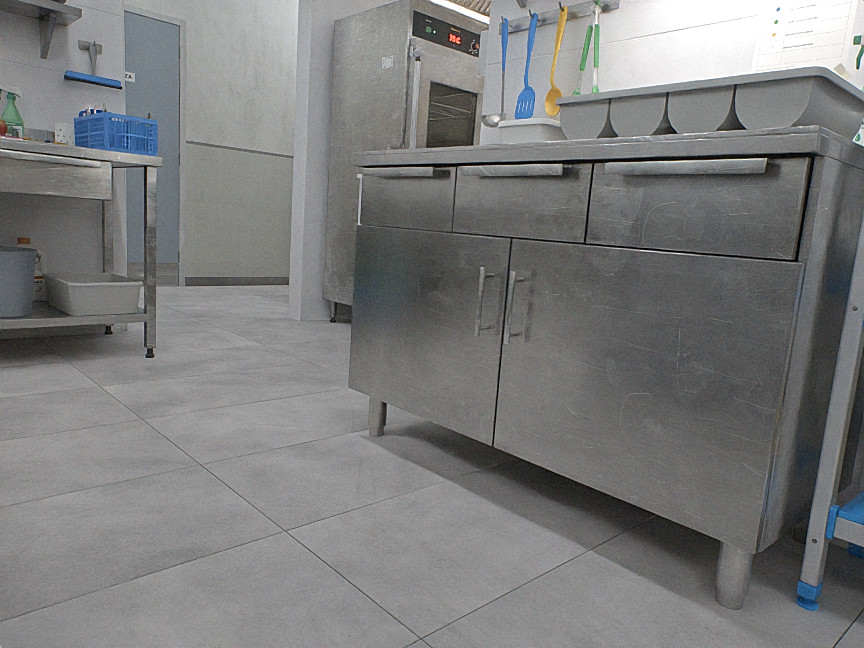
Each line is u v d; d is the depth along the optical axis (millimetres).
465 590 1213
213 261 5560
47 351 2829
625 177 1264
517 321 1487
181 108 5167
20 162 2377
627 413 1288
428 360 1724
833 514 1195
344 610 1125
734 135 1079
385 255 1837
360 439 1992
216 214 5510
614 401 1308
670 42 1771
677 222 1190
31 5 2705
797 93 1057
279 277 6008
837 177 1084
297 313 4121
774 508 1149
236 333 3541
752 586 1308
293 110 5842
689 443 1196
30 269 2552
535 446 1467
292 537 1363
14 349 2824
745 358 1114
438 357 1694
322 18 3871
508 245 1495
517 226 1472
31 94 2946
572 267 1366
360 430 2076
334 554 1307
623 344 1286
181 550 1283
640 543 1451
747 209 1098
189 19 5109
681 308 1193
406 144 3474
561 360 1400
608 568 1332
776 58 1577
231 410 2187
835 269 1162
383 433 2045
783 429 1112
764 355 1091
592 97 1323
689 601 1235
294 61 5773
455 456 1905
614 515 1585
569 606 1187
